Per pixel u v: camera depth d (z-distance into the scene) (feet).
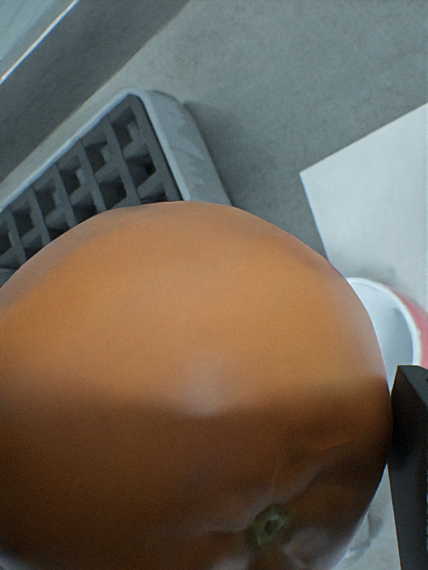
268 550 0.334
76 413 0.298
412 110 1.563
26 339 0.317
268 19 1.791
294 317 0.323
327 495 0.343
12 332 0.323
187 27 1.939
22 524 0.313
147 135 1.774
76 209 1.922
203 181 1.762
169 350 0.300
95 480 0.294
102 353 0.302
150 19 1.946
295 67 1.738
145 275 0.315
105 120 1.860
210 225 0.344
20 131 2.159
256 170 1.784
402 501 0.374
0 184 2.347
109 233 0.339
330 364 0.327
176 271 0.316
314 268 0.355
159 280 0.313
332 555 0.359
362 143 1.623
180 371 0.297
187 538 0.309
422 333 1.351
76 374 0.302
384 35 1.612
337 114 1.666
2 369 0.317
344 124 1.654
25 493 0.308
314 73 1.707
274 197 1.749
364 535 1.525
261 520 0.324
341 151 1.652
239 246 0.334
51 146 2.218
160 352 0.299
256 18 1.812
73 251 0.339
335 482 0.346
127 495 0.294
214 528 0.312
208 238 0.334
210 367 0.299
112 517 0.296
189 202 0.372
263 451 0.307
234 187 1.818
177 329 0.302
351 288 0.385
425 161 1.537
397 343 1.519
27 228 2.063
